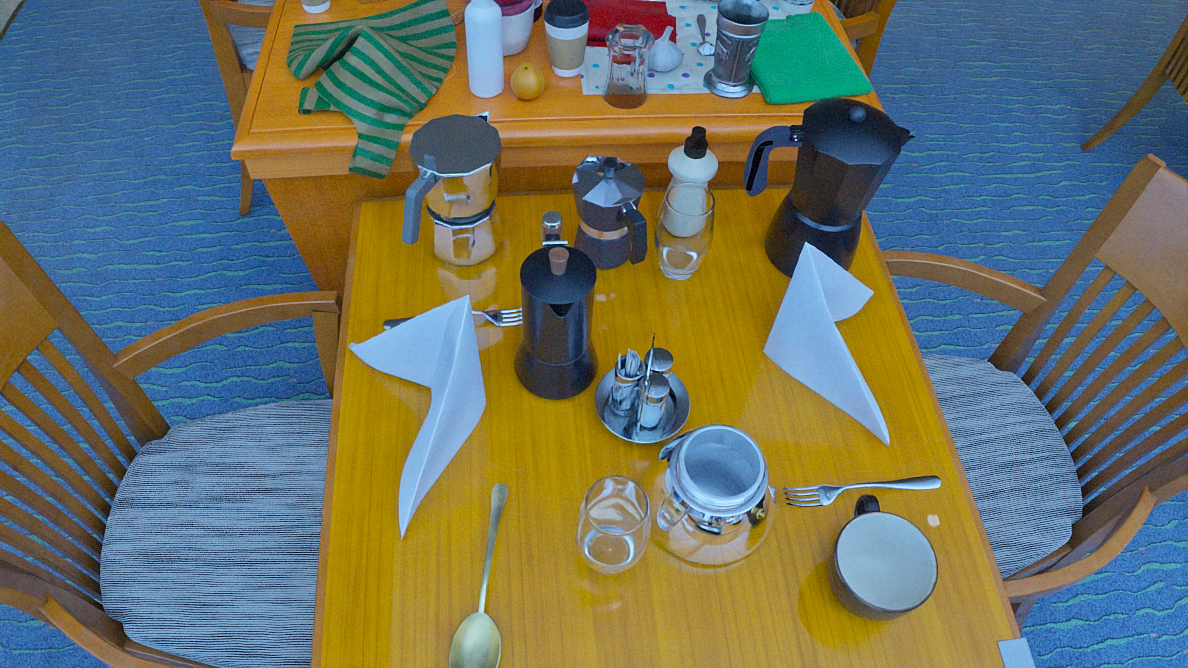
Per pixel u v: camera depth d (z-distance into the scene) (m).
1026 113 2.632
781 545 0.922
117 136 2.395
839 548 0.890
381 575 0.884
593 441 0.993
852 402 1.007
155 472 1.222
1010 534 1.216
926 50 2.814
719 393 1.041
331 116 1.154
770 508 0.886
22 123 2.427
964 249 2.242
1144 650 1.584
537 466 0.971
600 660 0.840
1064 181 2.439
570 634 0.855
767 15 1.131
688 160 1.095
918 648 0.855
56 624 0.926
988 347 2.043
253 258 2.122
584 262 0.910
